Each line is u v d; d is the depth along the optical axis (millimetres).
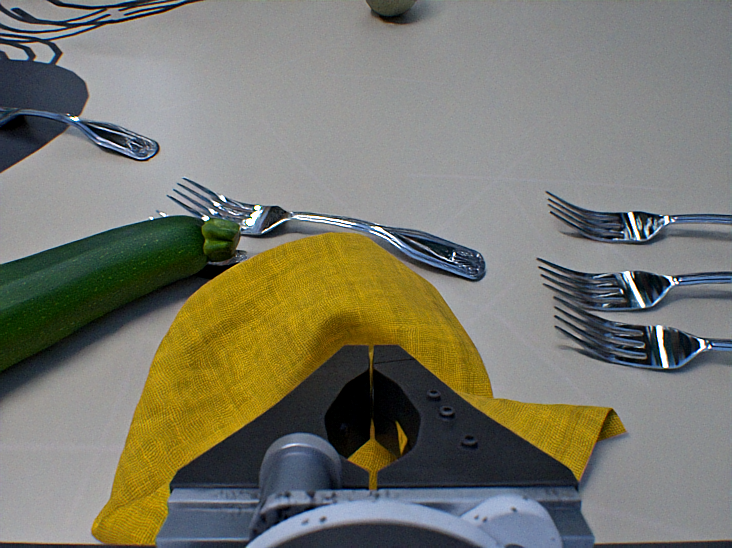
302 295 237
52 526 194
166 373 216
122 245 243
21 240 297
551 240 301
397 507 75
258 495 102
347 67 440
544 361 245
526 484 103
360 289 235
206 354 227
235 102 400
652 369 243
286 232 303
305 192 328
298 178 337
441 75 432
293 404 137
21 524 194
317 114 389
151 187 330
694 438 220
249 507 100
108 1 537
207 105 397
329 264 245
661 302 270
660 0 554
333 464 98
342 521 73
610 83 427
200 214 302
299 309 232
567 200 325
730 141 372
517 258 291
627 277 276
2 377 236
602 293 271
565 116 391
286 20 504
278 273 244
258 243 297
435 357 226
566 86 422
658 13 530
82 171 341
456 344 234
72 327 238
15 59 449
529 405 218
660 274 270
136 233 247
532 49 467
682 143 369
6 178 335
